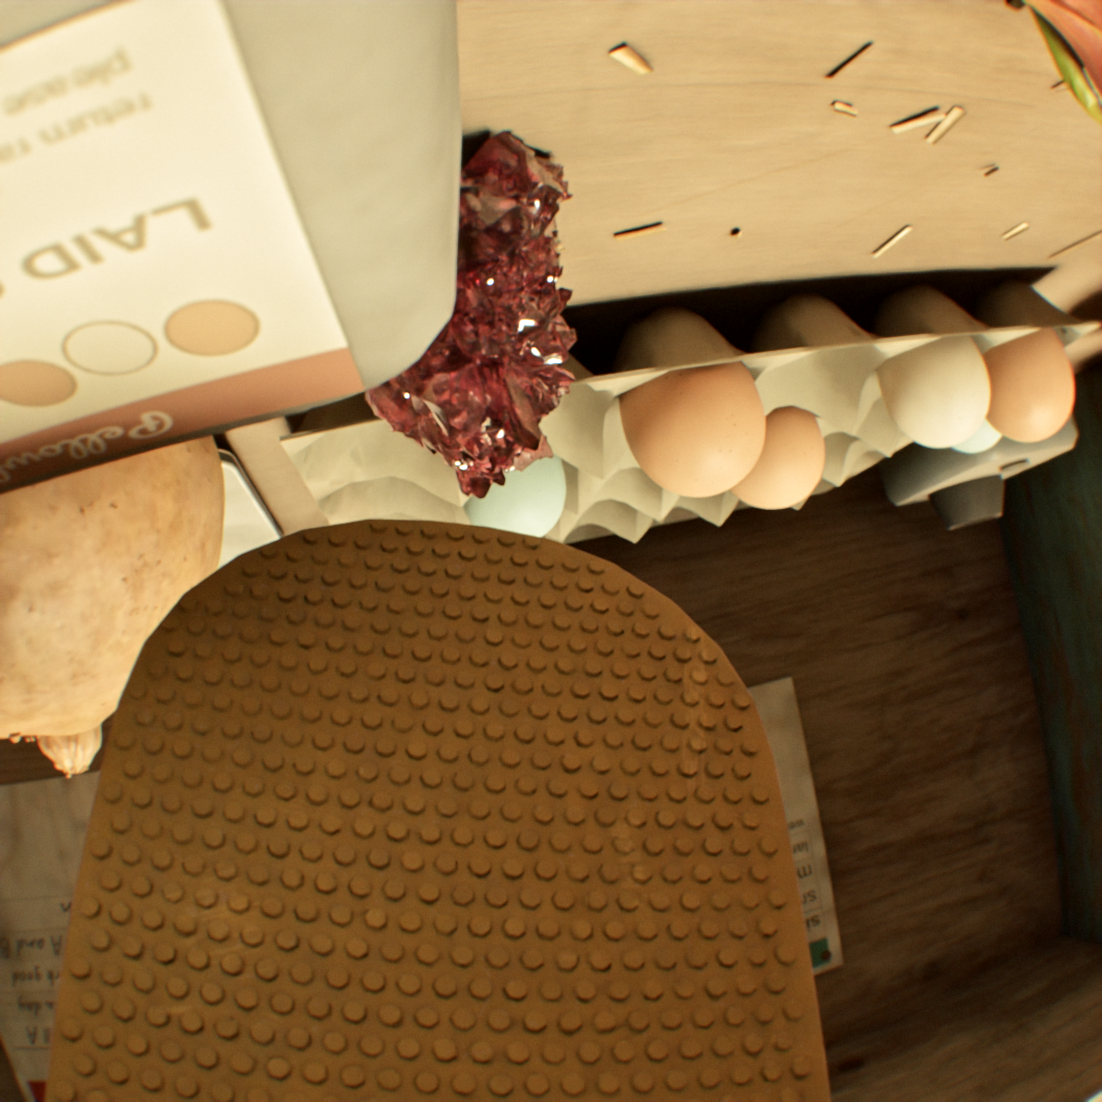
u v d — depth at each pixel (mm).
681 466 265
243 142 52
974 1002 515
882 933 554
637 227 222
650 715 130
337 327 85
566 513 422
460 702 126
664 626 143
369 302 82
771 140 186
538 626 138
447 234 84
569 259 234
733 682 138
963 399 280
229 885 100
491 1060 91
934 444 297
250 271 70
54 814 502
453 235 94
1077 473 506
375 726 120
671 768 125
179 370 85
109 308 68
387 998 94
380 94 53
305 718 119
